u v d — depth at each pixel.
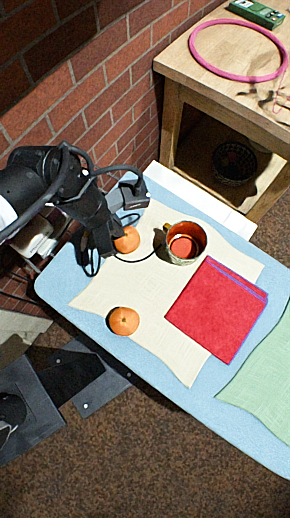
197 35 0.808
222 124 1.471
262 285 0.567
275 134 0.737
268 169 1.393
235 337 0.531
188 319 0.540
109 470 1.220
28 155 0.280
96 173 0.328
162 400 1.309
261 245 1.521
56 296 0.562
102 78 0.654
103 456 1.238
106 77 0.664
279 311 0.552
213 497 1.182
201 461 1.230
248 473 1.210
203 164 1.399
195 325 0.537
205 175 1.381
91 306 0.555
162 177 0.983
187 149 1.424
